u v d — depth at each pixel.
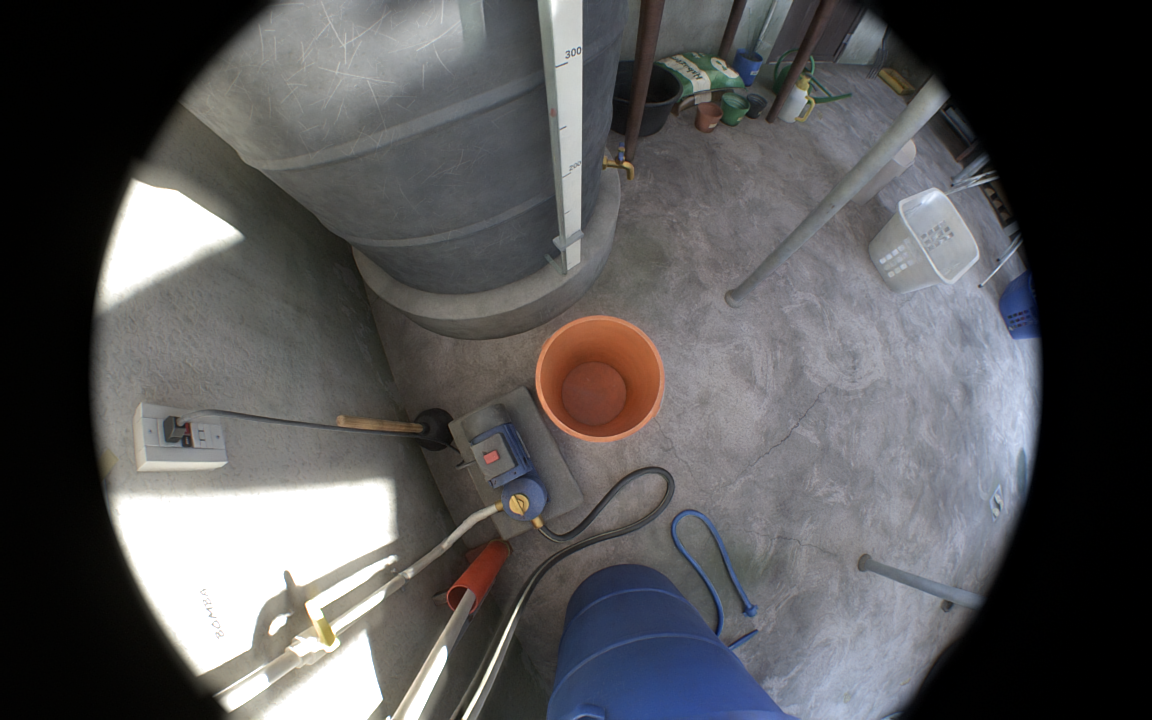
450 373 1.028
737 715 0.247
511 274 0.813
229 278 0.443
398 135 0.330
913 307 1.021
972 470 0.860
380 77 0.249
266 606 0.275
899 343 0.993
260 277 0.539
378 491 0.661
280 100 0.227
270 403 0.461
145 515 0.179
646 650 0.438
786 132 1.222
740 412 0.970
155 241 0.275
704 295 1.053
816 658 0.775
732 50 1.225
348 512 0.533
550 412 0.713
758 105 1.146
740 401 0.977
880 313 1.020
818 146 1.205
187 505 0.239
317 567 0.394
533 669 0.809
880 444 0.921
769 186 1.147
